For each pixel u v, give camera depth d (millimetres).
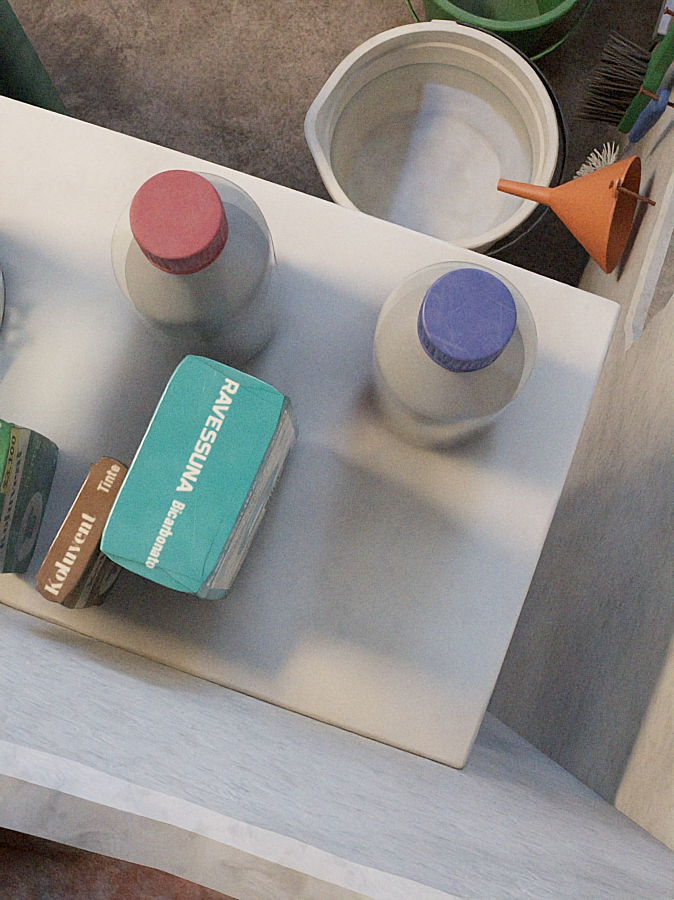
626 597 754
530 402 552
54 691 360
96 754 289
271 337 556
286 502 549
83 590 483
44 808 261
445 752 538
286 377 554
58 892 269
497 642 542
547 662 936
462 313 417
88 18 1760
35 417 553
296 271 558
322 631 543
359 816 333
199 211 421
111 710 364
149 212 422
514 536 546
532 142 1547
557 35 1751
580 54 1748
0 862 269
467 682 541
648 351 968
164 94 1748
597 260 1246
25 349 556
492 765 615
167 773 298
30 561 547
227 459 439
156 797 271
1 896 269
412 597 544
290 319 556
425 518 547
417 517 548
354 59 1480
